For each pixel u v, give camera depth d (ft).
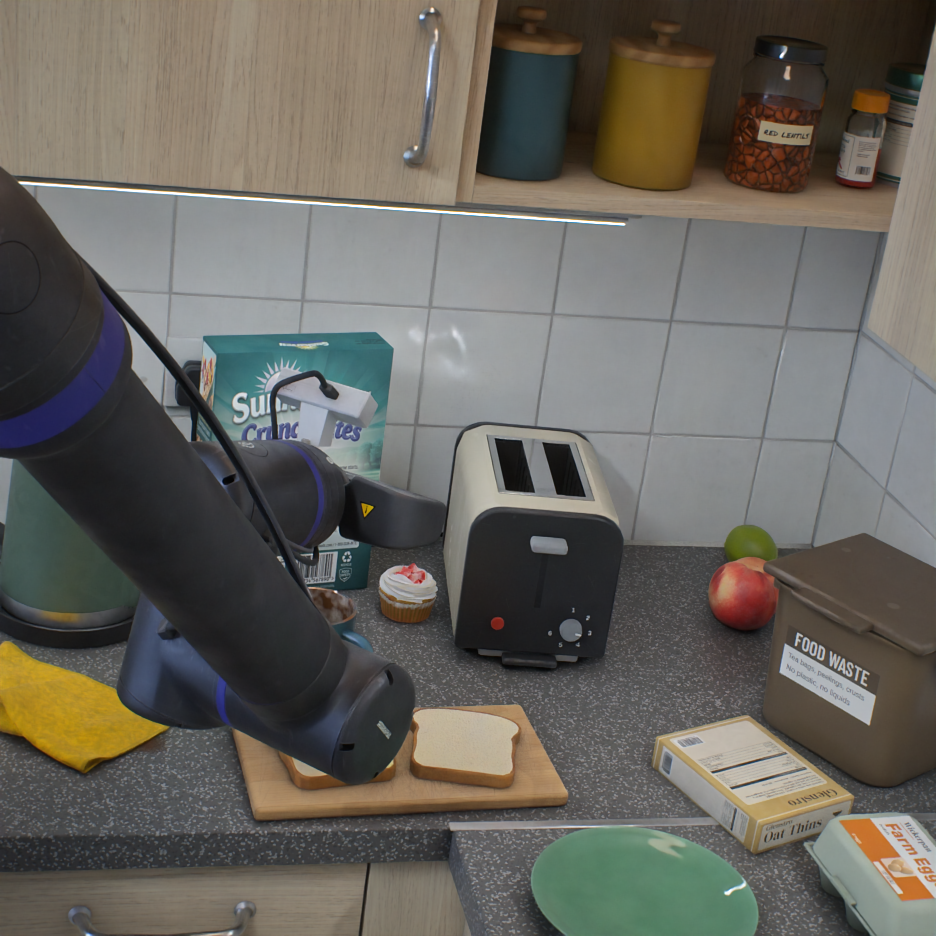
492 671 6.084
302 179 5.232
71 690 5.561
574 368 6.868
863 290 7.001
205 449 4.394
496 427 6.611
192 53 5.011
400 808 5.185
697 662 6.340
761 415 7.139
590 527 5.944
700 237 6.753
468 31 5.155
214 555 3.631
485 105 5.498
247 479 3.956
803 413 7.177
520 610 6.054
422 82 5.189
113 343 3.116
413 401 6.779
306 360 6.044
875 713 5.580
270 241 6.392
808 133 5.808
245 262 6.404
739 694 6.157
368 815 5.178
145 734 5.408
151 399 3.366
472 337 6.721
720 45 6.405
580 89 6.360
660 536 7.274
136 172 5.117
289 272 6.457
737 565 6.557
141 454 3.320
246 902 5.269
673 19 6.326
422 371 6.742
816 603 5.559
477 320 6.696
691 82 5.552
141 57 4.985
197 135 5.111
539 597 6.036
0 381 2.940
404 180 5.301
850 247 6.909
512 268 6.639
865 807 5.570
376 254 6.499
